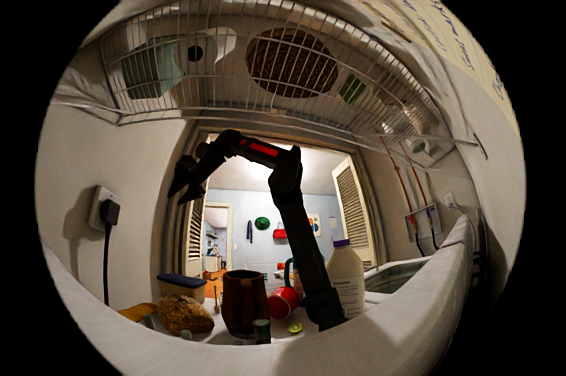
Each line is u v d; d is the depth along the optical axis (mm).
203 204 1064
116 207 212
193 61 187
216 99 1110
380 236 968
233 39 244
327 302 177
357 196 1230
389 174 983
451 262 63
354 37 257
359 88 289
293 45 185
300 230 246
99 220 150
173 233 633
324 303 177
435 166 558
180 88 557
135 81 157
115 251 209
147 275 358
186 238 652
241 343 126
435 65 52
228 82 970
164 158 586
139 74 148
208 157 373
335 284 281
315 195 3509
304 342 50
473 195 260
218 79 922
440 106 192
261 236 2741
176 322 150
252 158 369
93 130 113
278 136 1140
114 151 225
